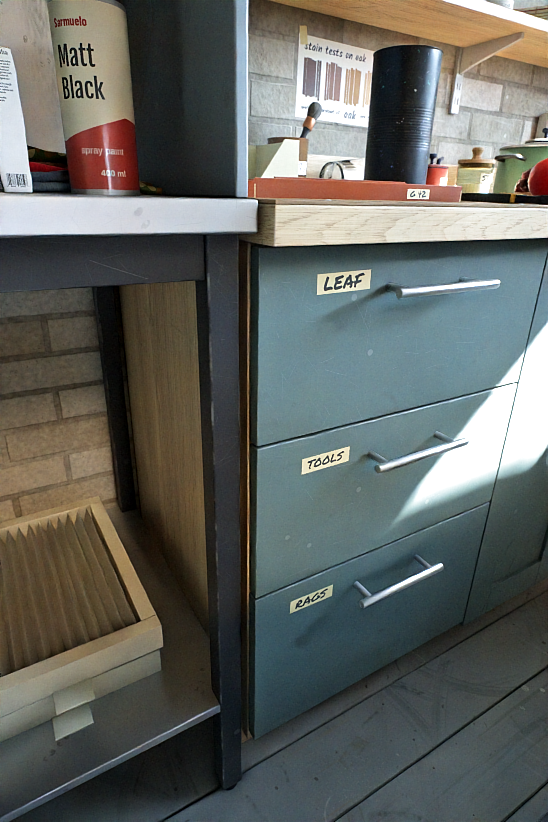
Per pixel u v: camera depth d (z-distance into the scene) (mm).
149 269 455
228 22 413
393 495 740
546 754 879
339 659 822
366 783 829
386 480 719
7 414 991
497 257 673
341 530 706
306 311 543
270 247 494
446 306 655
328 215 468
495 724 927
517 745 892
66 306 977
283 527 643
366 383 629
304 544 676
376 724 922
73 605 789
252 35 978
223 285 493
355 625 811
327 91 1095
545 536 1083
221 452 563
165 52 534
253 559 646
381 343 618
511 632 1126
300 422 595
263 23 980
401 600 857
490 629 1132
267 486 604
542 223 634
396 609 859
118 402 1052
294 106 1071
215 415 541
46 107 710
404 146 733
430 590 896
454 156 1346
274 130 1067
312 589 720
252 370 548
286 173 893
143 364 934
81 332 1009
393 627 875
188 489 830
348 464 665
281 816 782
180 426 805
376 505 728
